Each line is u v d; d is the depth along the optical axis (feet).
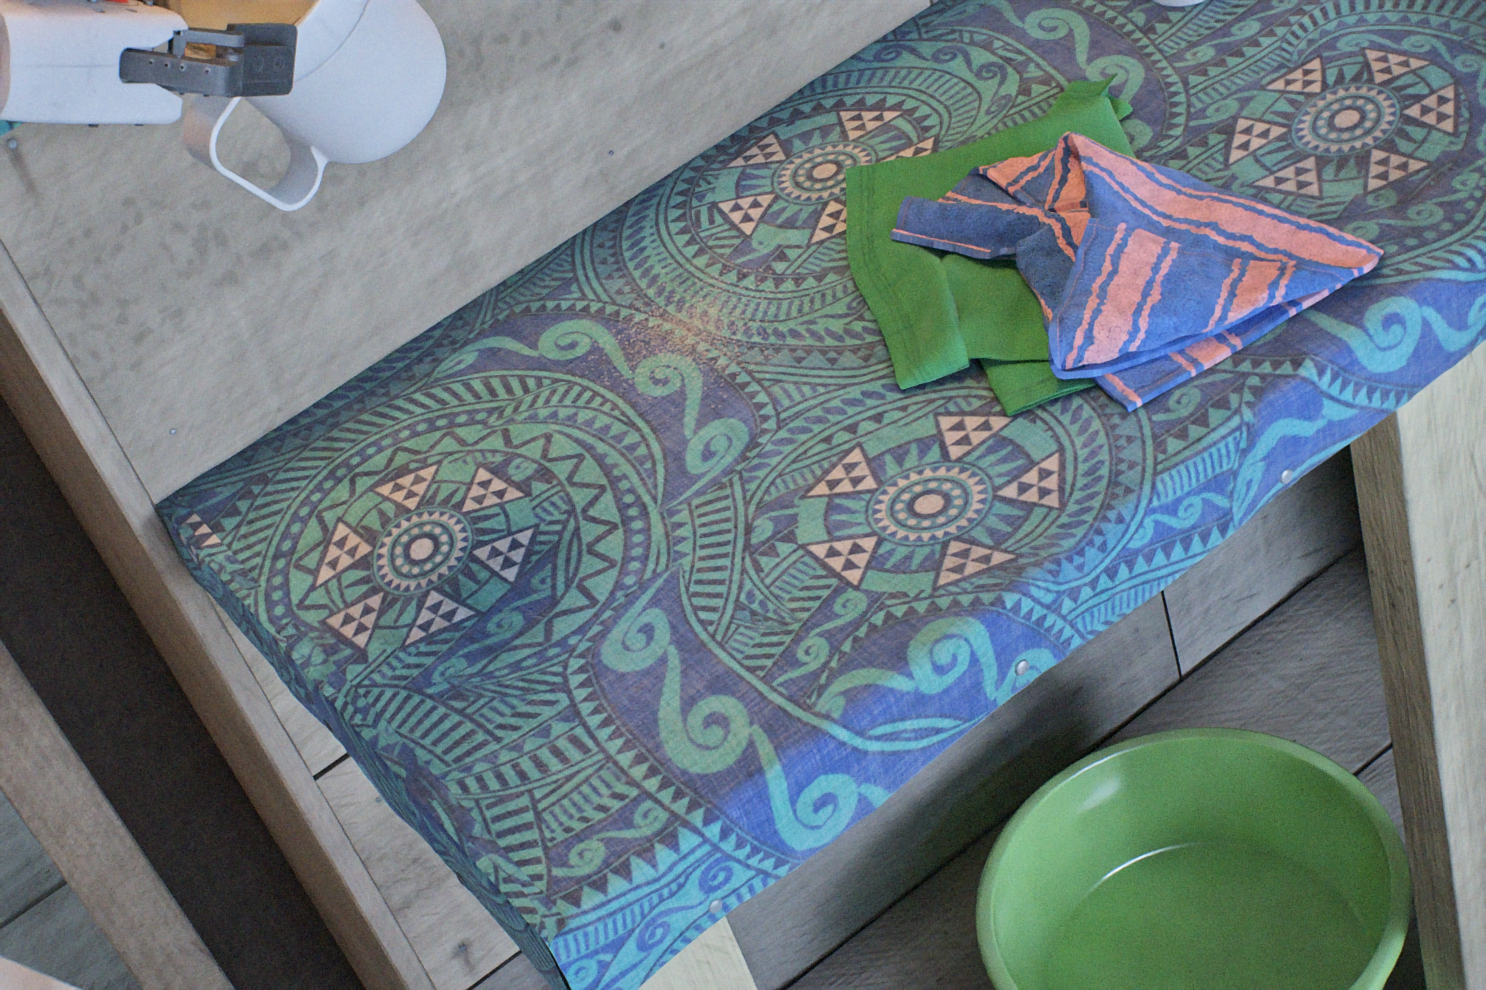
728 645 4.288
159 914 6.754
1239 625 7.384
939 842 7.017
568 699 4.299
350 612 4.624
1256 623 7.430
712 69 5.355
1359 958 6.418
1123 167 4.751
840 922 6.920
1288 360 4.431
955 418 4.563
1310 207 4.730
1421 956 6.399
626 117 5.280
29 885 8.364
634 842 4.011
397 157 5.000
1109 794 6.750
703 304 5.022
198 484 5.040
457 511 4.754
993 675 4.233
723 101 5.410
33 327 4.709
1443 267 4.506
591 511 4.647
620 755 4.167
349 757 5.639
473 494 4.781
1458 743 5.383
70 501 6.018
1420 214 4.628
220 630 5.270
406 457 4.920
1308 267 4.496
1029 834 6.627
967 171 5.074
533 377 5.001
